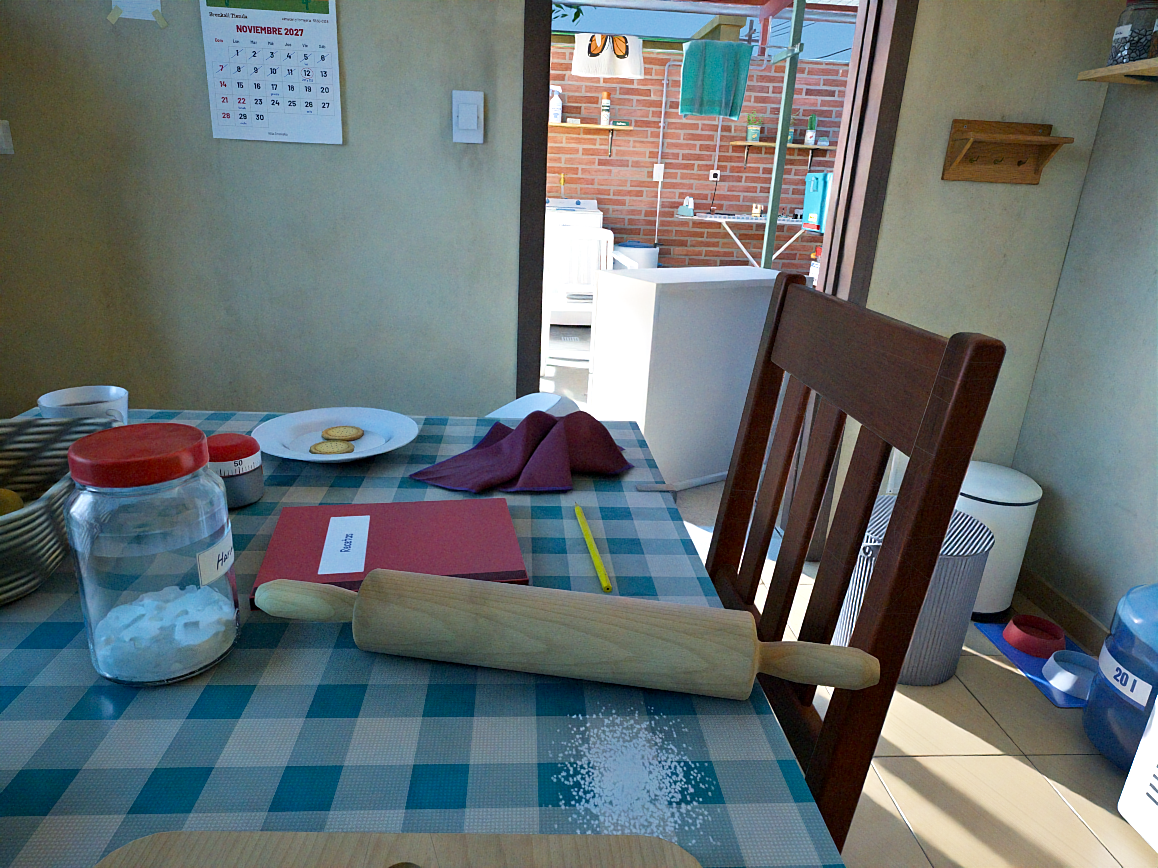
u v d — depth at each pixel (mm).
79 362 1913
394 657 507
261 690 469
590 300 4120
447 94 1766
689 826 385
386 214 1845
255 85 1723
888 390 590
